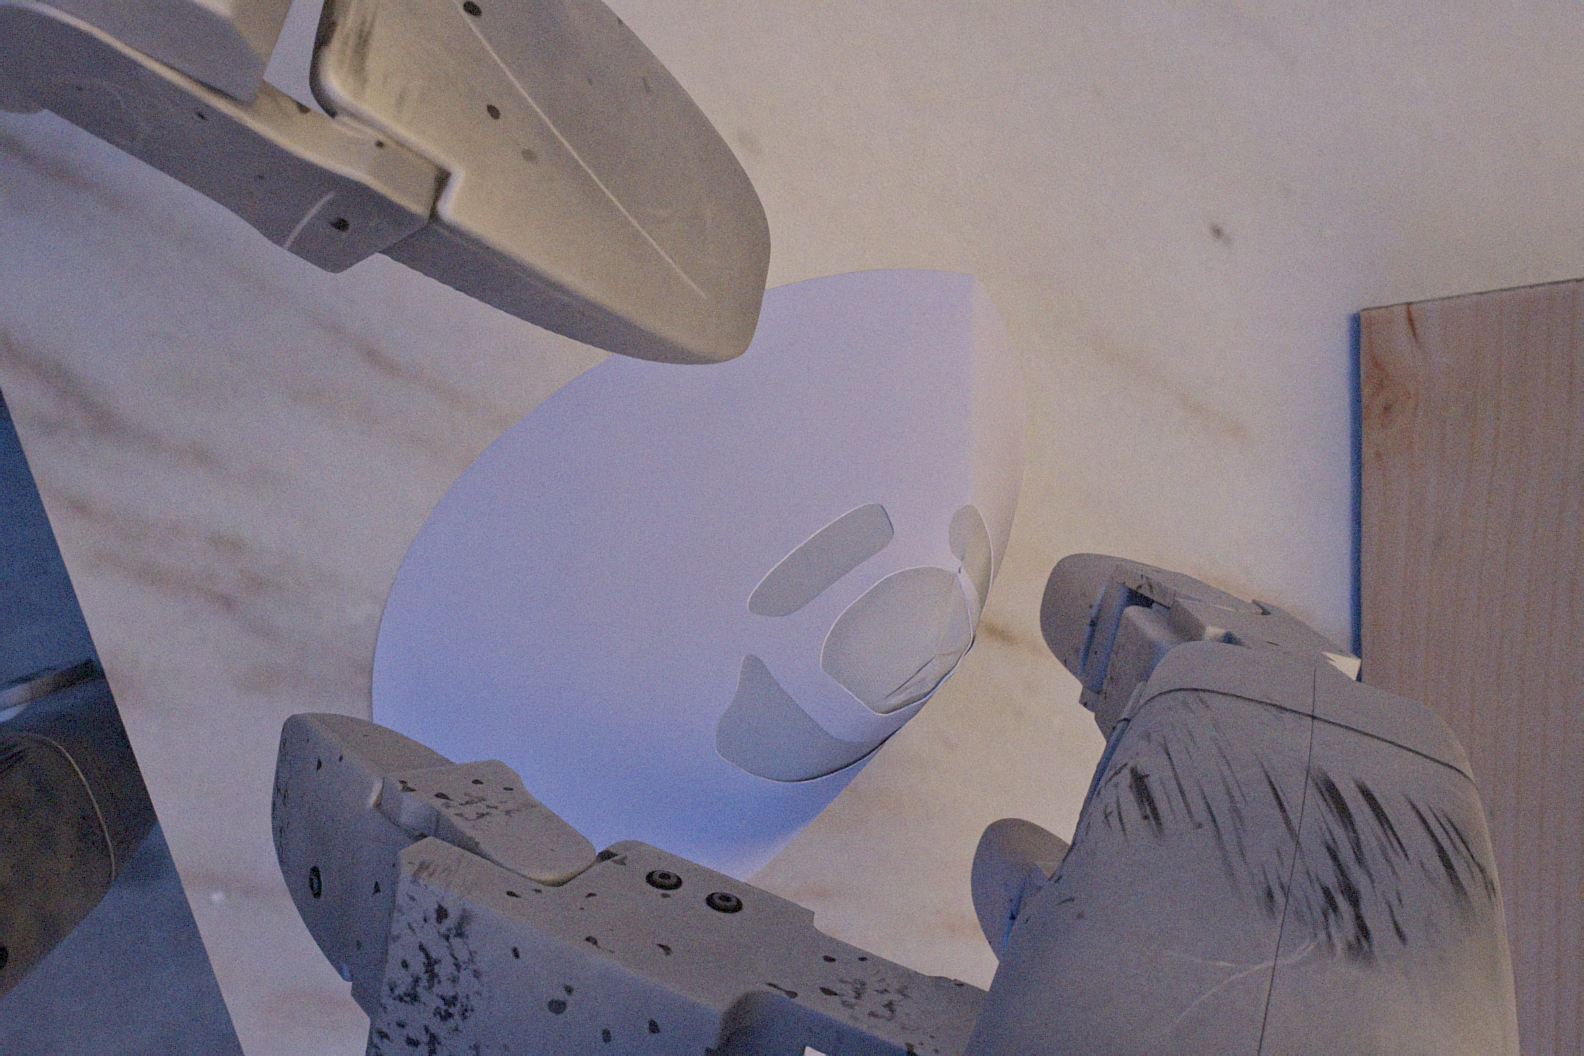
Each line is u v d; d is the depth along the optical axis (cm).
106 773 50.0
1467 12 29.5
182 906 101.6
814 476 18.7
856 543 16.8
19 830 43.2
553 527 21.7
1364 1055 7.7
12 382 23.2
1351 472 30.2
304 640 25.0
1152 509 29.1
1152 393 28.7
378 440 24.8
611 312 8.7
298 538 24.7
